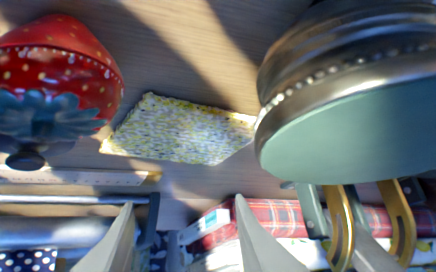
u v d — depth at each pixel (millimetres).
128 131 274
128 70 223
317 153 140
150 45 204
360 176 170
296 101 115
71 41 148
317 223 392
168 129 278
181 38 202
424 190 448
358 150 141
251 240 155
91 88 146
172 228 615
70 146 279
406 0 127
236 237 464
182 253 1682
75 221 411
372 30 122
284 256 145
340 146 136
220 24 195
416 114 117
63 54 142
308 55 130
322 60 121
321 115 112
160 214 529
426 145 142
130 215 177
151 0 176
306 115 112
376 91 102
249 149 351
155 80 235
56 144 271
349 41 124
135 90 243
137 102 256
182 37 201
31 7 174
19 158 248
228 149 322
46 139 149
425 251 559
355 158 148
